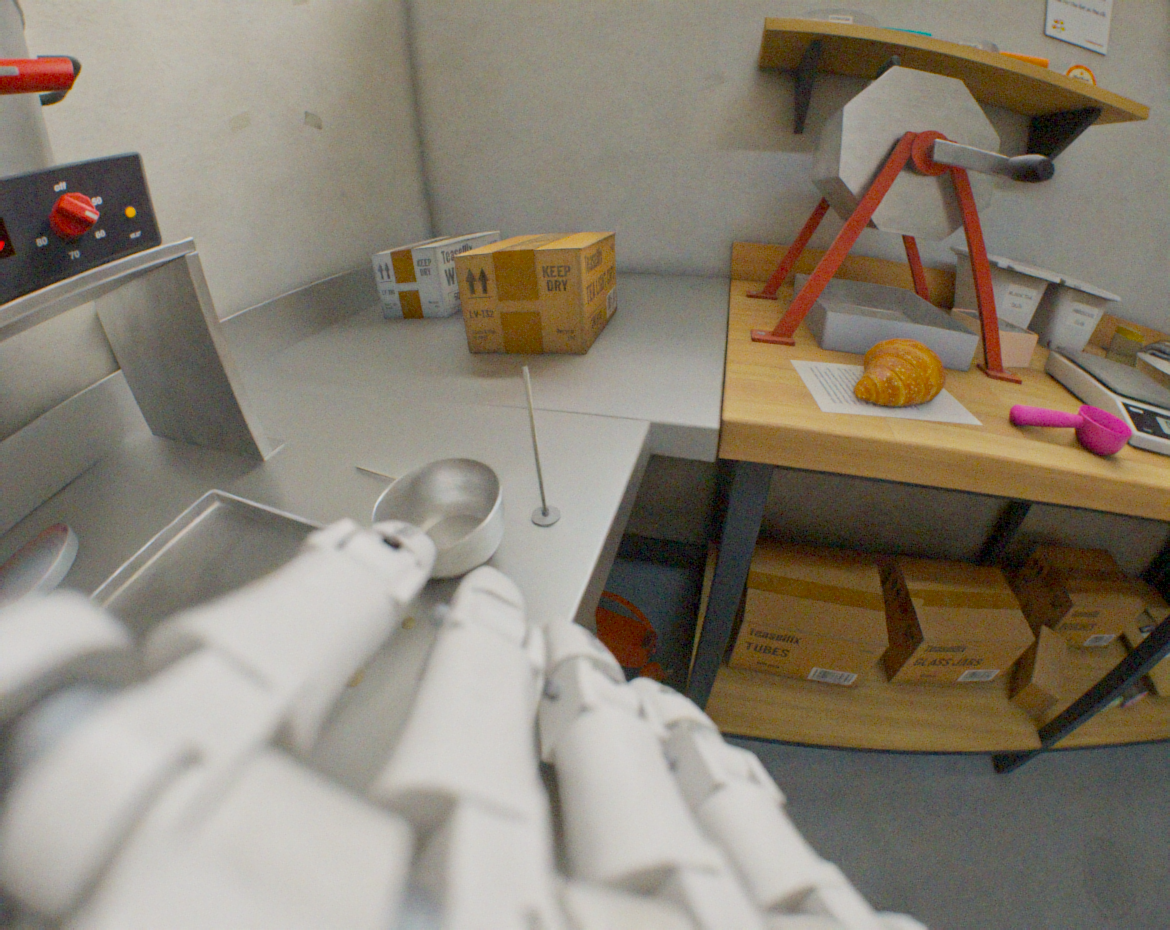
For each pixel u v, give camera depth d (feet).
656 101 2.285
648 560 4.652
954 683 2.486
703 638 1.985
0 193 0.300
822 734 2.392
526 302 1.502
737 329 1.803
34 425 0.871
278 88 1.553
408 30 2.227
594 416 1.177
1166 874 1.059
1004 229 2.009
